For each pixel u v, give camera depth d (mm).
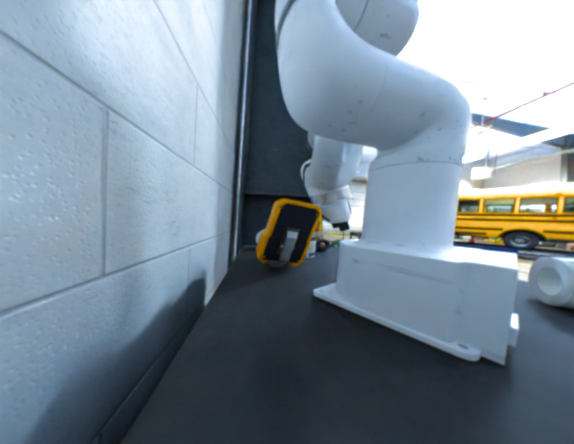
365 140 180
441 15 4347
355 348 125
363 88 135
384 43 241
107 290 189
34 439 135
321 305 186
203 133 417
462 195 7423
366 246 184
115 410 212
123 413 225
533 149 10681
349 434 75
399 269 148
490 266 119
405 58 5521
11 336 118
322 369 107
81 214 157
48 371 141
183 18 298
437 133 163
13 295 118
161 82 253
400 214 170
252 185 863
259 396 89
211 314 160
